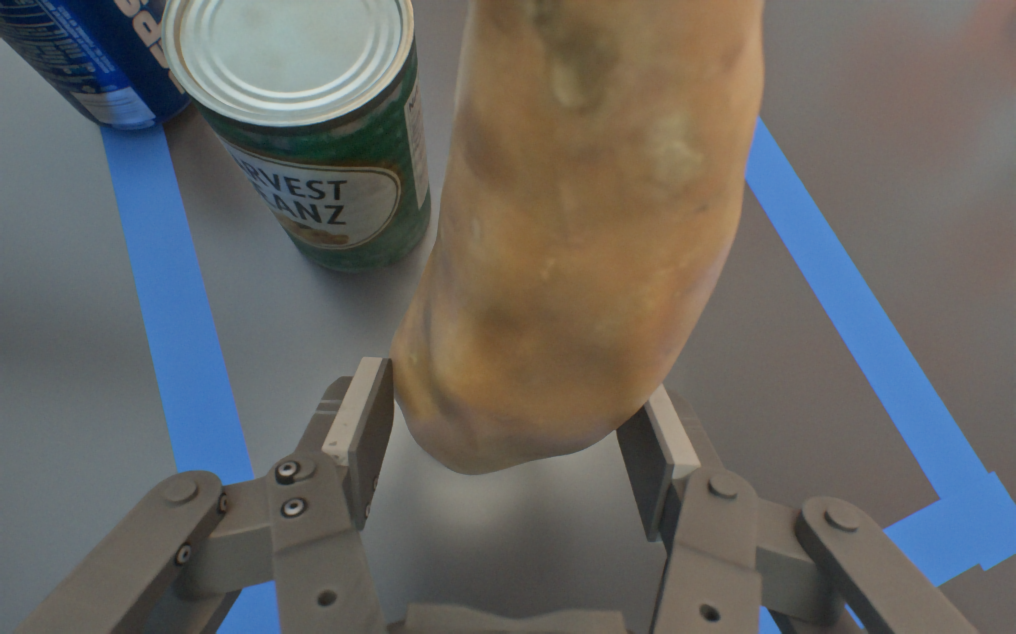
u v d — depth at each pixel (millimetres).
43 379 225
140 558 78
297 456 99
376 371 127
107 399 224
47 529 208
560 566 217
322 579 71
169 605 92
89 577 75
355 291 246
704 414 239
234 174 259
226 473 218
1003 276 271
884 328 258
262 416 226
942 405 248
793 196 277
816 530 88
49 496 212
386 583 211
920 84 305
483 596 212
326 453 100
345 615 67
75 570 76
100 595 73
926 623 75
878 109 298
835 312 259
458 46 291
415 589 211
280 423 226
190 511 86
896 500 234
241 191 257
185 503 88
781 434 239
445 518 219
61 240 243
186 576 90
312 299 243
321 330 239
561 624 74
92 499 212
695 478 98
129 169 256
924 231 276
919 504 234
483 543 217
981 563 228
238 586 94
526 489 225
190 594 92
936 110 300
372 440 117
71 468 215
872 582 80
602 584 216
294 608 67
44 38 200
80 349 229
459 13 298
